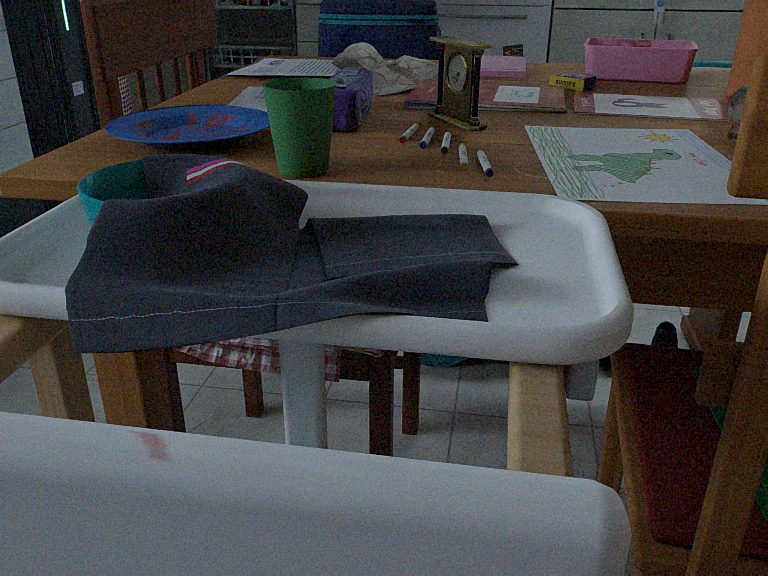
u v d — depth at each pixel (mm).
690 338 1884
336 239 537
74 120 1848
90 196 542
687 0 2904
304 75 1257
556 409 368
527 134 900
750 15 1051
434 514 152
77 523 170
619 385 935
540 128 922
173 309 419
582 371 412
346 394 1694
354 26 1598
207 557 168
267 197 544
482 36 3098
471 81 911
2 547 179
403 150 829
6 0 1706
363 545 157
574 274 493
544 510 150
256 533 161
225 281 475
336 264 496
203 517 162
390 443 1112
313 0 3158
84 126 1892
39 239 543
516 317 436
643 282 717
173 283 459
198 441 169
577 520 149
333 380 1017
